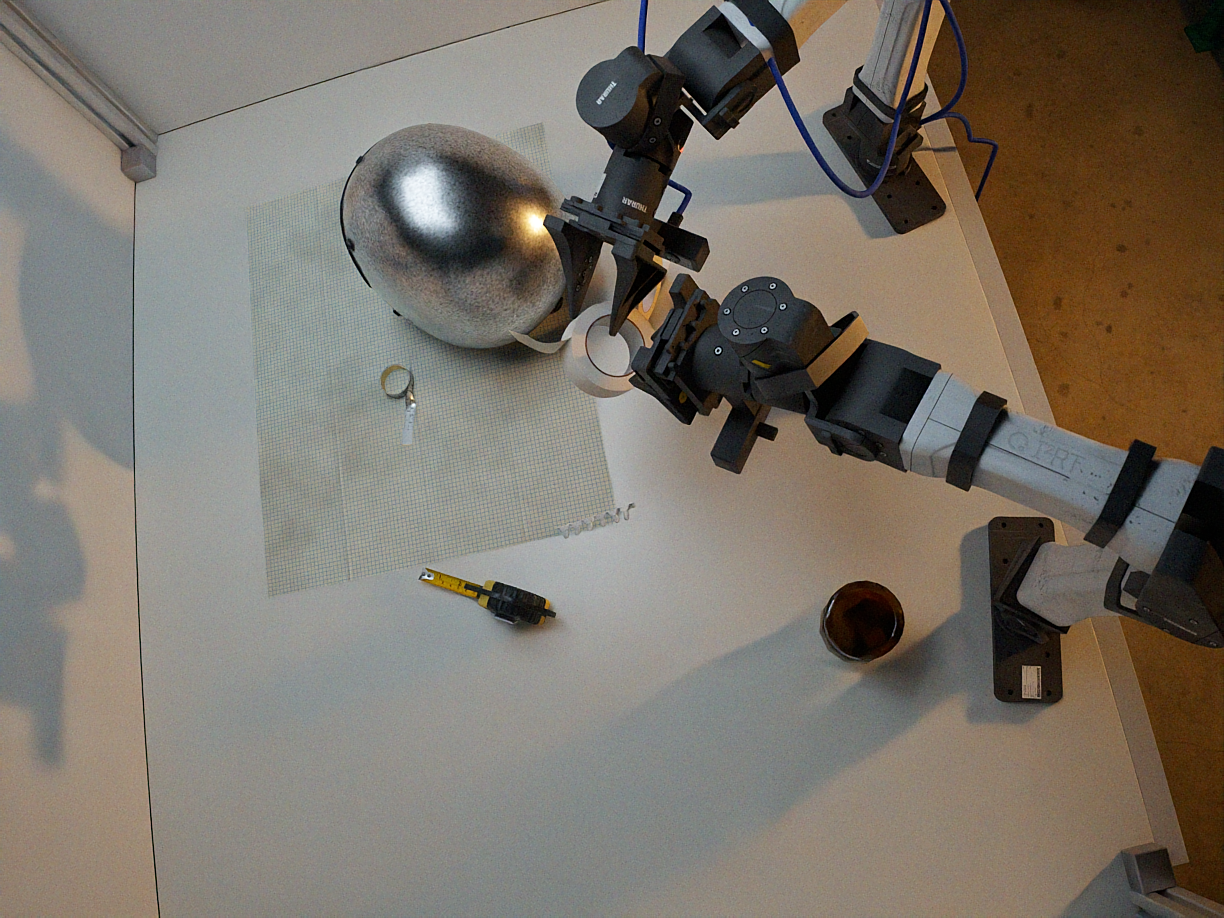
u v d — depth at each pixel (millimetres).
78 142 1162
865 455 644
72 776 914
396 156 915
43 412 1000
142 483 1145
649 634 992
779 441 1028
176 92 1234
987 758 903
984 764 902
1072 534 952
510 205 923
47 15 1052
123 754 1004
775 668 962
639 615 1000
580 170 1167
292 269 1197
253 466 1125
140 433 1167
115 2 1061
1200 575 499
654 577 1009
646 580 1009
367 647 1038
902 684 936
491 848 956
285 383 1150
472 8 1206
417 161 908
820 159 765
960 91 889
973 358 1019
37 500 961
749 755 941
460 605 1034
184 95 1243
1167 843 854
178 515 1124
